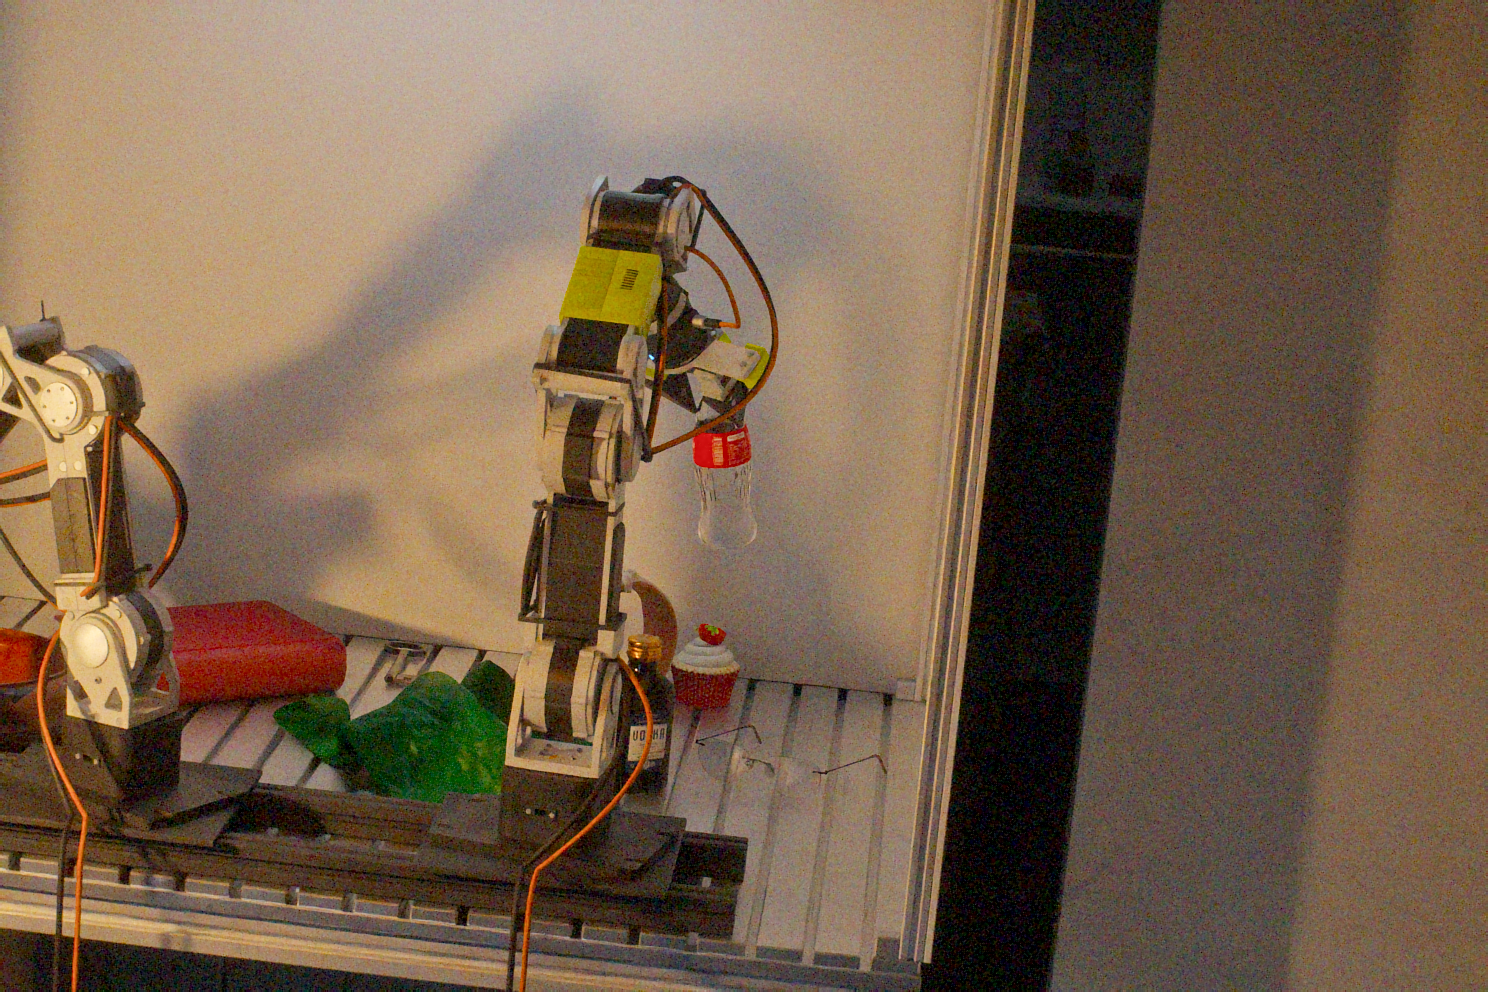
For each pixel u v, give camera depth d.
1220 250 2.789
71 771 2.889
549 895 2.826
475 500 3.581
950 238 3.496
